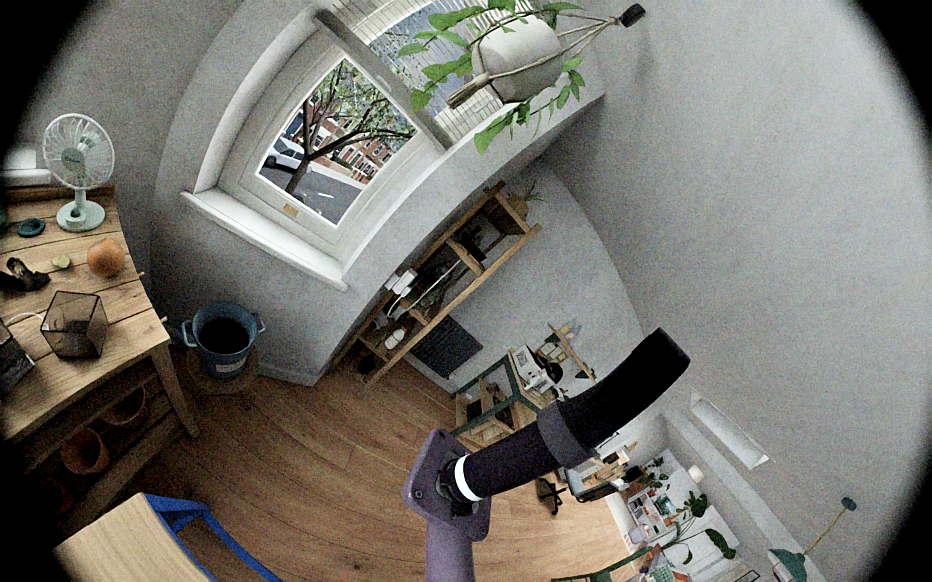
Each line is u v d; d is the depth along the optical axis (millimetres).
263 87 196
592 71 414
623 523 2210
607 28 228
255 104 220
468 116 502
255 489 330
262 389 664
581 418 65
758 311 398
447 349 1884
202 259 308
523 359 1664
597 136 759
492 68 226
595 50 341
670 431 3051
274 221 487
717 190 379
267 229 445
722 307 647
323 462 682
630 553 1370
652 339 61
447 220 816
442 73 279
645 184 735
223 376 342
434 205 644
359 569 345
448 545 53
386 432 1159
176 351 317
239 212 353
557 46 169
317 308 685
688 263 780
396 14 228
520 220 862
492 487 71
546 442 66
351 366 1180
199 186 209
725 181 323
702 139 306
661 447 3809
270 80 197
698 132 302
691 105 251
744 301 473
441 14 128
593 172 1032
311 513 436
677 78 217
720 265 554
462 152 548
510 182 1441
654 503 2713
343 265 730
